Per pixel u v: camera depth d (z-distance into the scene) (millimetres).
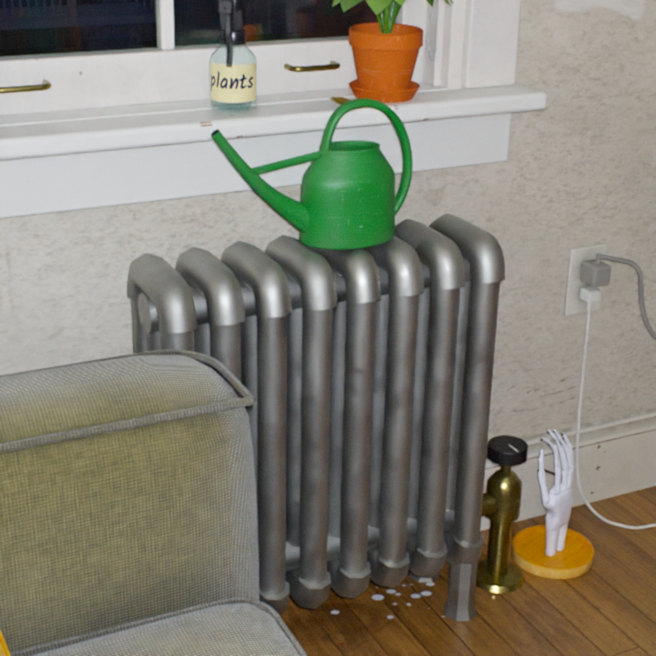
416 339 1600
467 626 1807
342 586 1706
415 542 1796
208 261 1493
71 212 1553
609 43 1827
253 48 1637
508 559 1908
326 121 1581
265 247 1694
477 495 1741
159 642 1116
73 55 1544
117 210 1579
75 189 1527
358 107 1513
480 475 1732
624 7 1814
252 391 1583
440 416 1662
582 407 2074
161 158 1563
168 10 1573
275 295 1474
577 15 1784
